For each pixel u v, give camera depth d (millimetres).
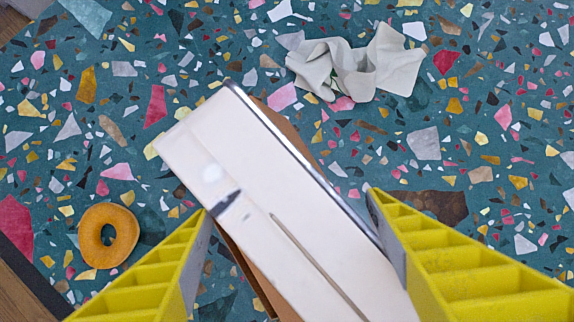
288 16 727
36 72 706
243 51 713
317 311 149
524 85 699
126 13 730
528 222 650
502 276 108
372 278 154
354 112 689
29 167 671
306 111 690
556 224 649
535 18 725
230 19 726
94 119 688
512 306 96
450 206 656
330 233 156
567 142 677
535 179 664
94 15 729
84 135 682
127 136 682
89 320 107
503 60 708
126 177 667
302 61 649
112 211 614
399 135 681
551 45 714
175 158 157
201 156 158
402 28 722
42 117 689
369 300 152
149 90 699
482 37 718
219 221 153
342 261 154
